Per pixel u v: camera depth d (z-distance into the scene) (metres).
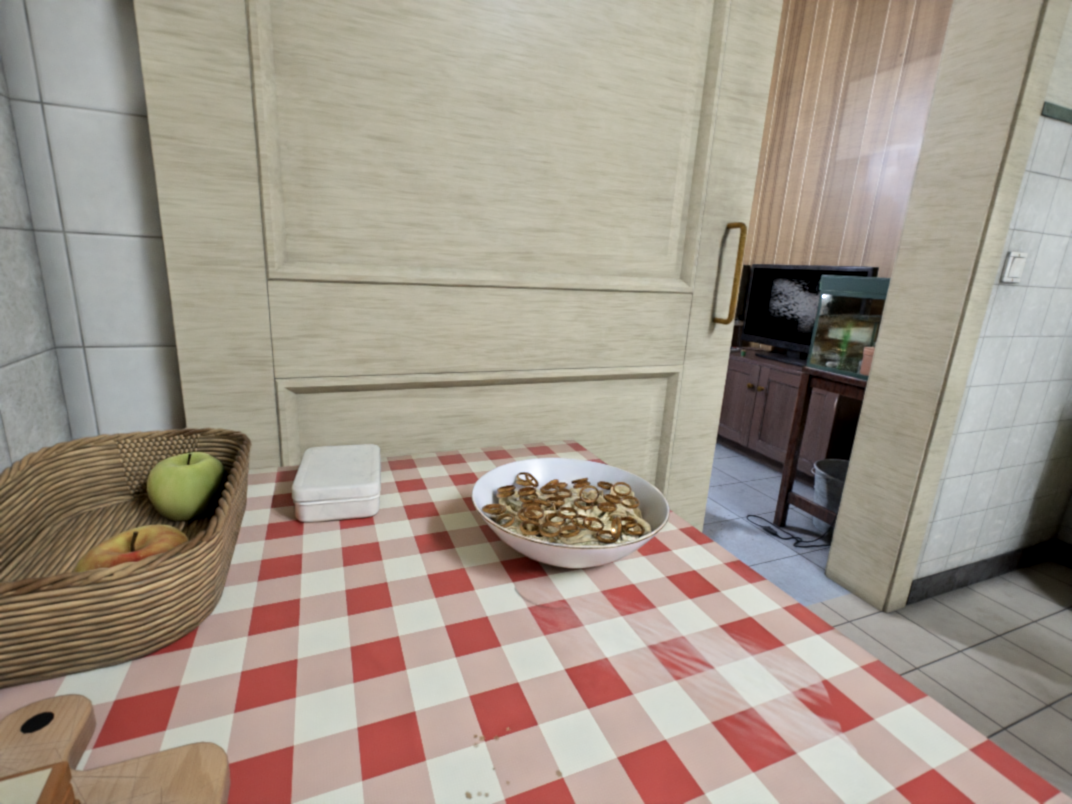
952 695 1.320
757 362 2.799
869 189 2.604
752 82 0.905
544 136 0.795
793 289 2.791
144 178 0.666
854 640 1.504
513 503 0.517
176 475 0.494
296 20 0.642
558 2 0.753
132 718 0.304
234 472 0.461
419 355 0.802
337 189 0.705
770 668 0.368
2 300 0.567
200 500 0.506
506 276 0.824
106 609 0.322
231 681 0.333
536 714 0.321
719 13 0.849
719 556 0.511
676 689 0.346
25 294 0.612
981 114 1.332
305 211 0.699
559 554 0.423
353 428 0.797
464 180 0.766
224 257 0.671
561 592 0.442
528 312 0.854
